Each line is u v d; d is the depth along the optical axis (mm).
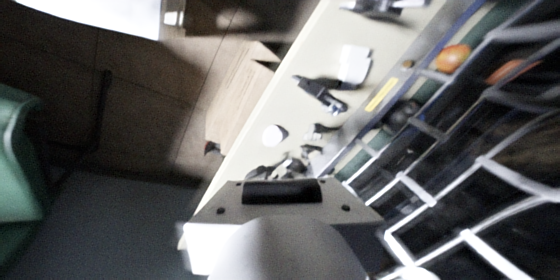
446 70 313
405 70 279
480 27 289
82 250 482
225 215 98
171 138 827
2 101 200
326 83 280
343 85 273
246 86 439
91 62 489
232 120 484
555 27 148
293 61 233
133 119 689
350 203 103
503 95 164
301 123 325
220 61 669
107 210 642
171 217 811
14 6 341
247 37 640
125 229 634
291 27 667
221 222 90
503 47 1368
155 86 638
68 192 582
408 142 2045
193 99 736
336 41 232
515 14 170
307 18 661
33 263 385
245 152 325
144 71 586
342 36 229
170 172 976
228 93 542
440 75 233
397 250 227
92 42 454
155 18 235
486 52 1317
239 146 309
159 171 940
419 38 264
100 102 567
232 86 528
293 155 388
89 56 475
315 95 195
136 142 767
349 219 85
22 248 321
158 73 611
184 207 904
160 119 740
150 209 775
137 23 229
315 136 314
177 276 618
